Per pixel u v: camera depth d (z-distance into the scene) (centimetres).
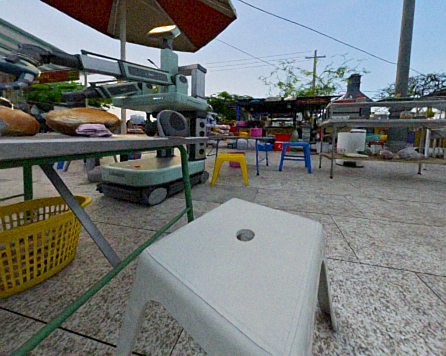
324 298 33.3
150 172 81.1
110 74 69.1
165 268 19.2
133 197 80.8
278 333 13.1
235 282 17.6
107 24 186.1
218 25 179.6
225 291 16.5
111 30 194.7
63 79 298.1
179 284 17.3
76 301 23.8
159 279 18.6
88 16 171.4
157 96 88.9
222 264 20.1
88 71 63.9
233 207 36.0
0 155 13.2
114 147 22.8
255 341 12.5
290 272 19.1
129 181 80.2
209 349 13.8
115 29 194.3
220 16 168.3
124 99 98.4
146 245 36.4
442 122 122.3
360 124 155.9
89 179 119.8
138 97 94.3
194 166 108.9
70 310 22.7
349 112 387.5
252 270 19.3
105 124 29.8
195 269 19.2
